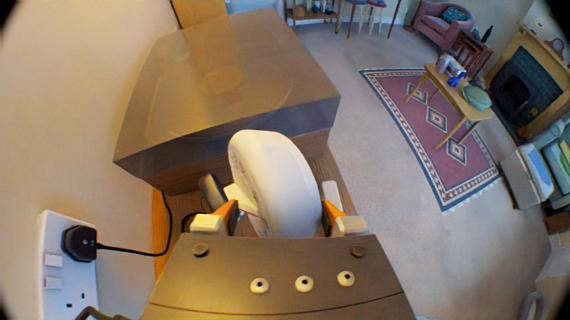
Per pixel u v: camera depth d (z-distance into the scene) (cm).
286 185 9.3
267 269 6.0
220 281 5.4
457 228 93.1
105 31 25.6
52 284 8.9
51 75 13.9
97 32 23.1
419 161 117.1
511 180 92.3
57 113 15.8
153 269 31.5
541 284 49.2
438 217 98.3
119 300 19.6
